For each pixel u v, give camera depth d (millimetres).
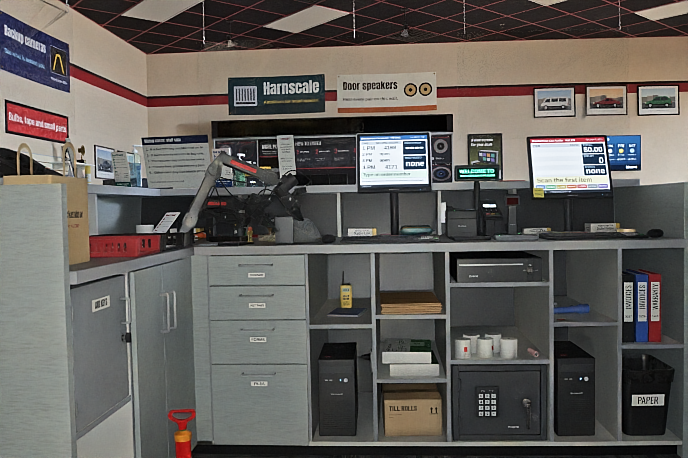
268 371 2838
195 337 2876
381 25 9352
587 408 2814
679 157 10213
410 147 3318
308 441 2837
